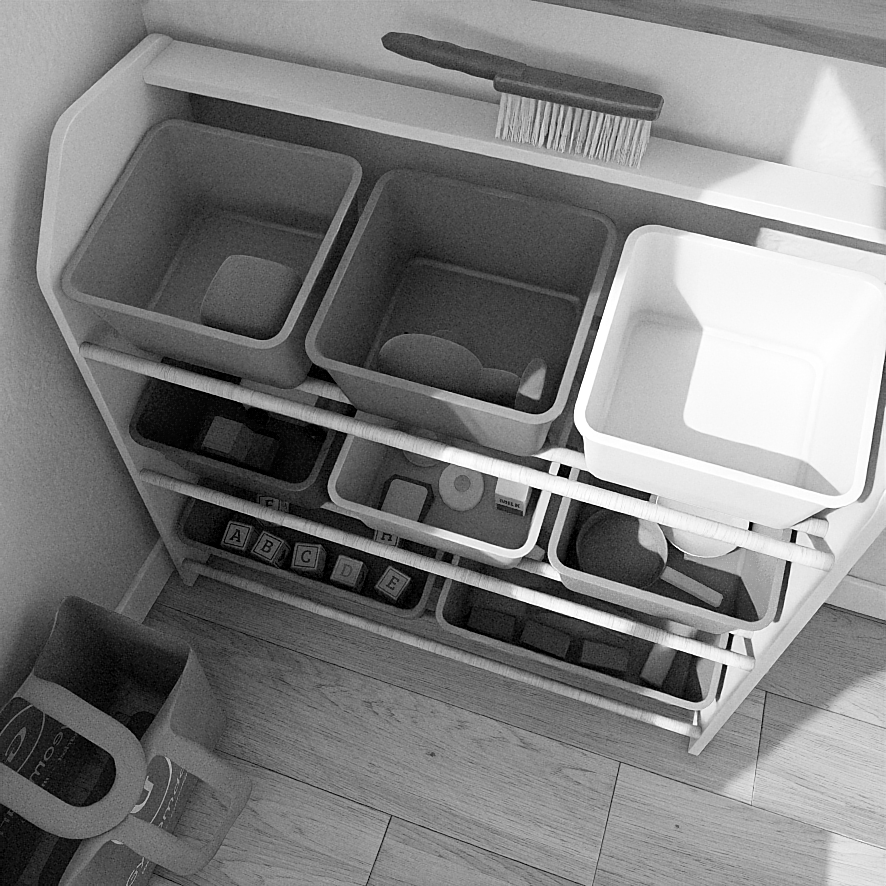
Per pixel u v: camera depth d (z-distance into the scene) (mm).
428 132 872
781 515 818
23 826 1147
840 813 1224
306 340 834
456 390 894
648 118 803
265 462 1158
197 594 1417
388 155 1033
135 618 1357
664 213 968
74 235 902
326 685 1328
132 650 1178
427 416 885
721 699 1143
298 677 1335
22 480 1016
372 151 1036
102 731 980
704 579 1092
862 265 934
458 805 1224
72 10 883
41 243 874
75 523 1147
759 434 906
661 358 950
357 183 908
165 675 1219
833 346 905
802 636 1389
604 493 854
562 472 1407
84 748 1250
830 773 1258
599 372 823
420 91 911
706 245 852
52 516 1093
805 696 1329
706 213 950
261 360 887
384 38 838
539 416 786
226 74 927
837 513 848
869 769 1262
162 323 854
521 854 1186
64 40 884
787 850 1193
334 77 926
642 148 823
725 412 919
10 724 1041
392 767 1255
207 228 1062
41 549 1089
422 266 1018
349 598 1225
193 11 966
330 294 854
